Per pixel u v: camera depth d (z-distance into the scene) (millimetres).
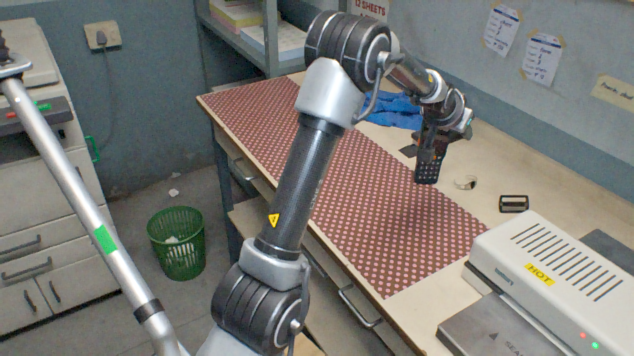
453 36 1270
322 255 1034
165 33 2115
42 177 1430
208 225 2247
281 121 1320
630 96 927
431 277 861
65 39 1907
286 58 1688
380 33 388
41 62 1350
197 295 1903
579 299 691
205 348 444
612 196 1009
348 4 1632
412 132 1192
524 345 710
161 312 515
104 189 2363
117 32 1960
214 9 2023
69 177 547
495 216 1007
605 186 1033
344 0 1620
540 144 1142
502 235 800
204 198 2413
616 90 947
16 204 1430
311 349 741
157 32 2093
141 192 2442
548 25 1028
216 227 2237
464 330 730
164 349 513
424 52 1385
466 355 696
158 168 2471
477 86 1254
